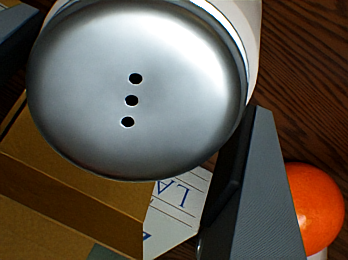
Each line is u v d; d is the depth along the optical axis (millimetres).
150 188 354
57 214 292
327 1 391
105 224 309
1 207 380
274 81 453
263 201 112
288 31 416
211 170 553
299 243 106
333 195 475
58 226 390
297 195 464
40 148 331
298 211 460
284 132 492
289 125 484
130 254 297
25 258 381
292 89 454
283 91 458
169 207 515
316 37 414
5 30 125
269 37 423
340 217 478
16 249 379
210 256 109
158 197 515
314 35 413
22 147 324
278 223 108
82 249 392
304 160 511
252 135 129
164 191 520
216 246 108
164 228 522
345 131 474
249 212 107
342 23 400
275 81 453
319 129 479
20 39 126
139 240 314
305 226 460
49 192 306
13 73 136
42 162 324
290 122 481
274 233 105
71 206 306
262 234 104
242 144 126
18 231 380
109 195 334
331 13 397
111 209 327
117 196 336
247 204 109
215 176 132
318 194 467
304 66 435
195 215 523
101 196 330
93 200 325
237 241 100
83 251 392
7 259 378
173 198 521
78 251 390
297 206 461
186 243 661
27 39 132
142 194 348
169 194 521
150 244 548
